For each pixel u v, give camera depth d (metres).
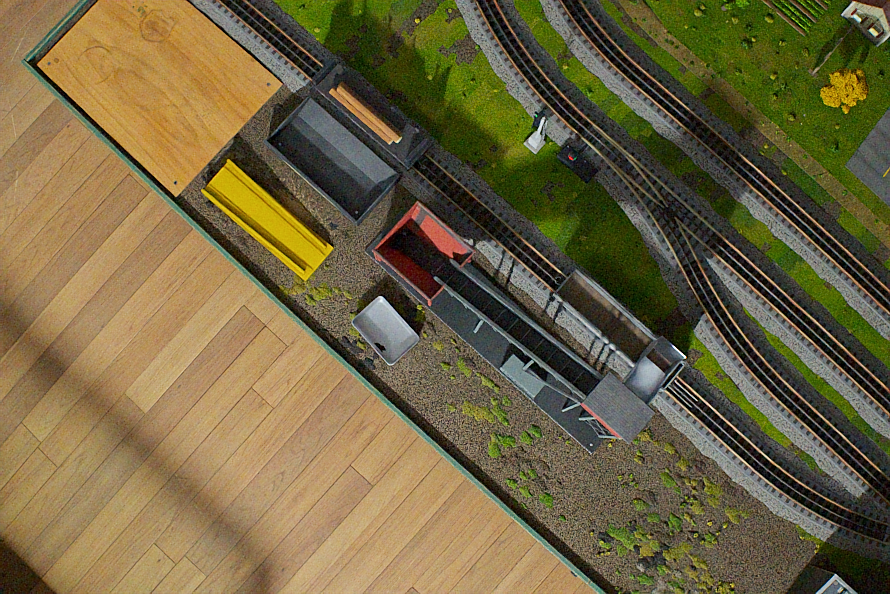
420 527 2.491
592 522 1.714
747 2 1.757
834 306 1.774
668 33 1.828
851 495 1.720
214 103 1.811
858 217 1.796
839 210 1.801
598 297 1.722
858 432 1.739
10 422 2.515
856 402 1.745
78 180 2.612
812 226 1.785
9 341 2.546
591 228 1.789
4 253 2.580
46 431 2.513
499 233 1.778
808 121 1.809
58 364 2.539
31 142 2.627
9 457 2.501
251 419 2.525
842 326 1.768
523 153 1.808
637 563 1.704
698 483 1.724
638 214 1.788
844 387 1.747
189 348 2.550
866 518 1.708
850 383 1.746
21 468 2.498
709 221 1.786
